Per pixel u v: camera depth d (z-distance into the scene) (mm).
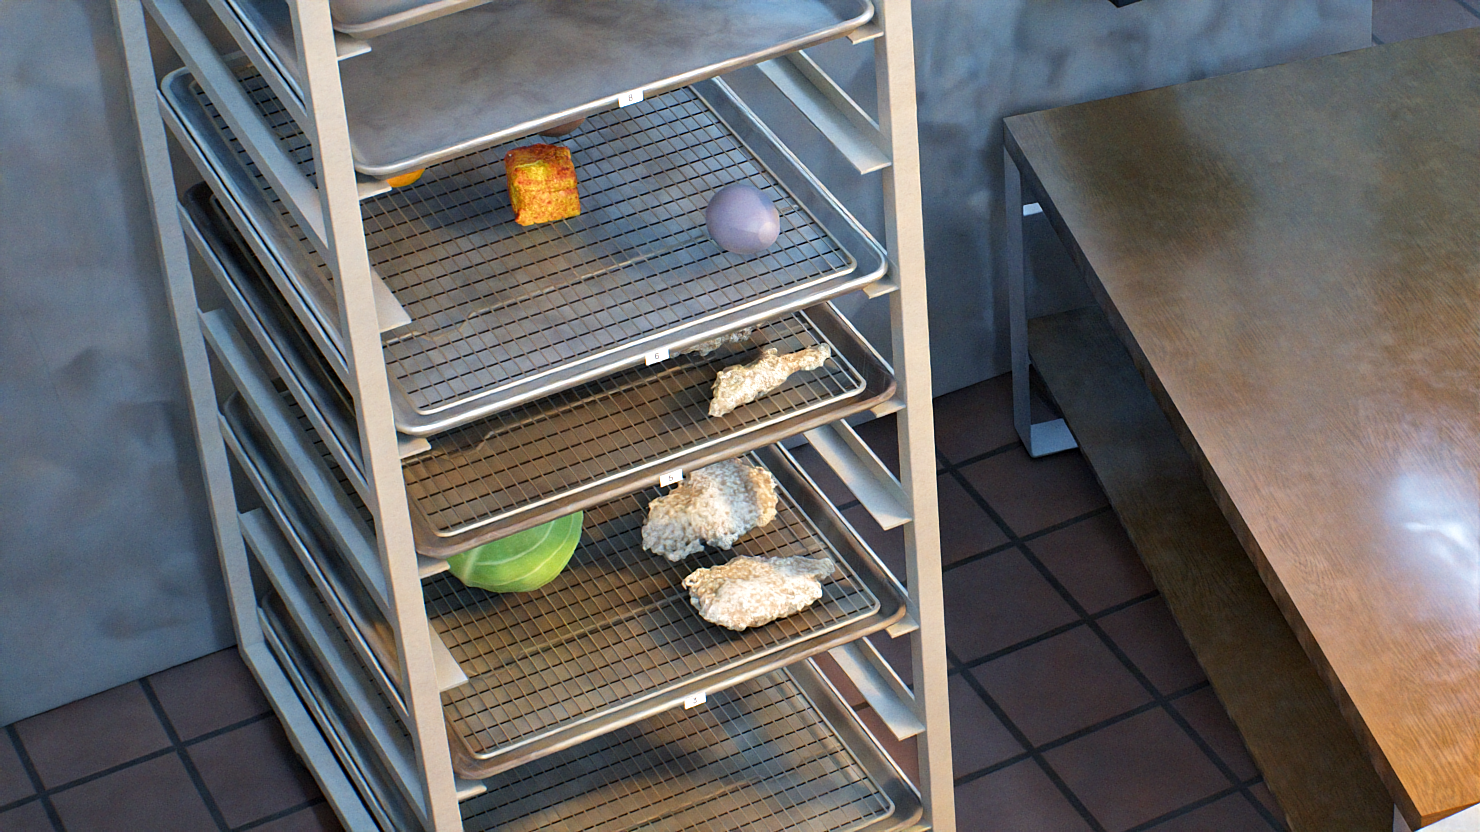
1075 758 3874
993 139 4240
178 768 3894
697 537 3422
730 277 3150
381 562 3032
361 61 2973
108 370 3791
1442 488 3516
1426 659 3313
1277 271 3822
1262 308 3768
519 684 3301
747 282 3109
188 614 4005
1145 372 3720
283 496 3504
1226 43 4345
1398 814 3207
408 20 2760
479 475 3109
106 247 3714
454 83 2939
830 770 3571
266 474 3531
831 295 3095
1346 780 3594
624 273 3126
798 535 3466
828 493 4258
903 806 3512
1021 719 3928
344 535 3254
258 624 3786
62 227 3675
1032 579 4119
